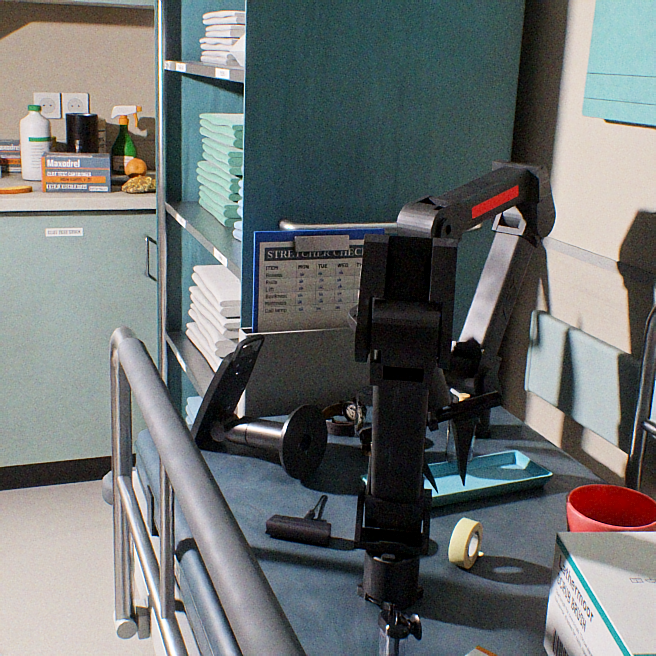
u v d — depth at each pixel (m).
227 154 2.112
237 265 1.778
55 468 2.869
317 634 0.963
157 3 2.335
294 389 1.577
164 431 0.757
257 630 0.502
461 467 1.085
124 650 2.111
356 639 0.957
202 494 0.647
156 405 0.806
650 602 0.812
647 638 0.761
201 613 1.021
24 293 2.639
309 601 1.020
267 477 1.311
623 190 1.546
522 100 1.824
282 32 1.565
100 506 2.762
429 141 1.708
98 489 2.866
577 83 1.651
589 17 1.608
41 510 2.723
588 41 1.615
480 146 1.745
